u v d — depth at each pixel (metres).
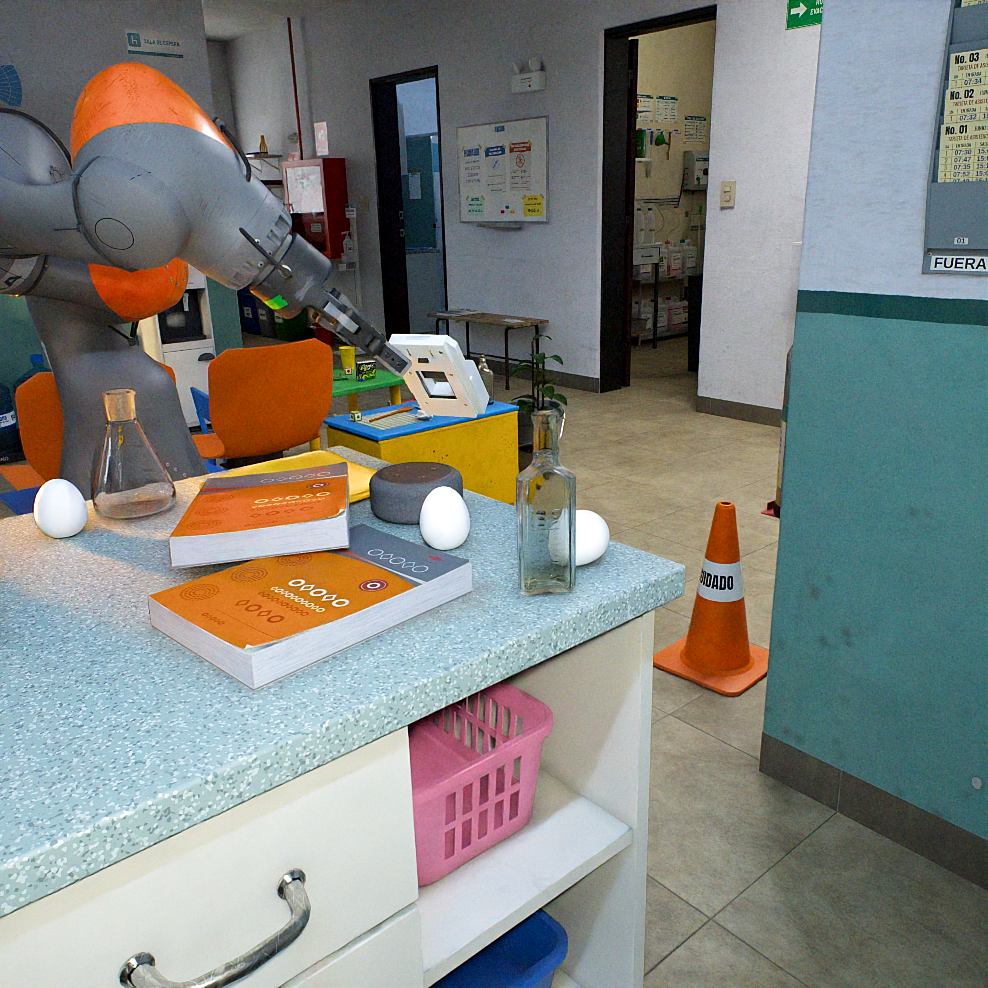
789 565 1.778
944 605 1.555
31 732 0.563
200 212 0.792
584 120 5.372
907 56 1.404
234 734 0.554
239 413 2.795
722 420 5.004
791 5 4.258
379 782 0.617
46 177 0.835
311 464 1.076
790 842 1.743
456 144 6.304
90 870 0.481
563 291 5.824
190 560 0.746
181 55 4.937
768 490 3.802
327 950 0.621
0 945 0.468
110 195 0.743
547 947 1.001
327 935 0.618
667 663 2.388
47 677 0.628
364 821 0.616
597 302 5.626
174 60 4.923
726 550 2.269
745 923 1.553
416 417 3.355
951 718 1.593
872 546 1.632
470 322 6.628
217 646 0.624
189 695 0.599
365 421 3.357
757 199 4.617
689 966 1.470
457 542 0.830
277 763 0.545
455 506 0.822
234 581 0.713
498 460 3.536
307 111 7.675
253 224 0.820
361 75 6.973
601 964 0.983
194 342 4.975
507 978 1.032
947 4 1.347
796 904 1.592
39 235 0.793
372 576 0.715
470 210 6.327
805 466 1.700
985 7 1.285
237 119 8.650
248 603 0.673
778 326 4.687
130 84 0.766
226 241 0.816
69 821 0.480
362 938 0.646
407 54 6.493
